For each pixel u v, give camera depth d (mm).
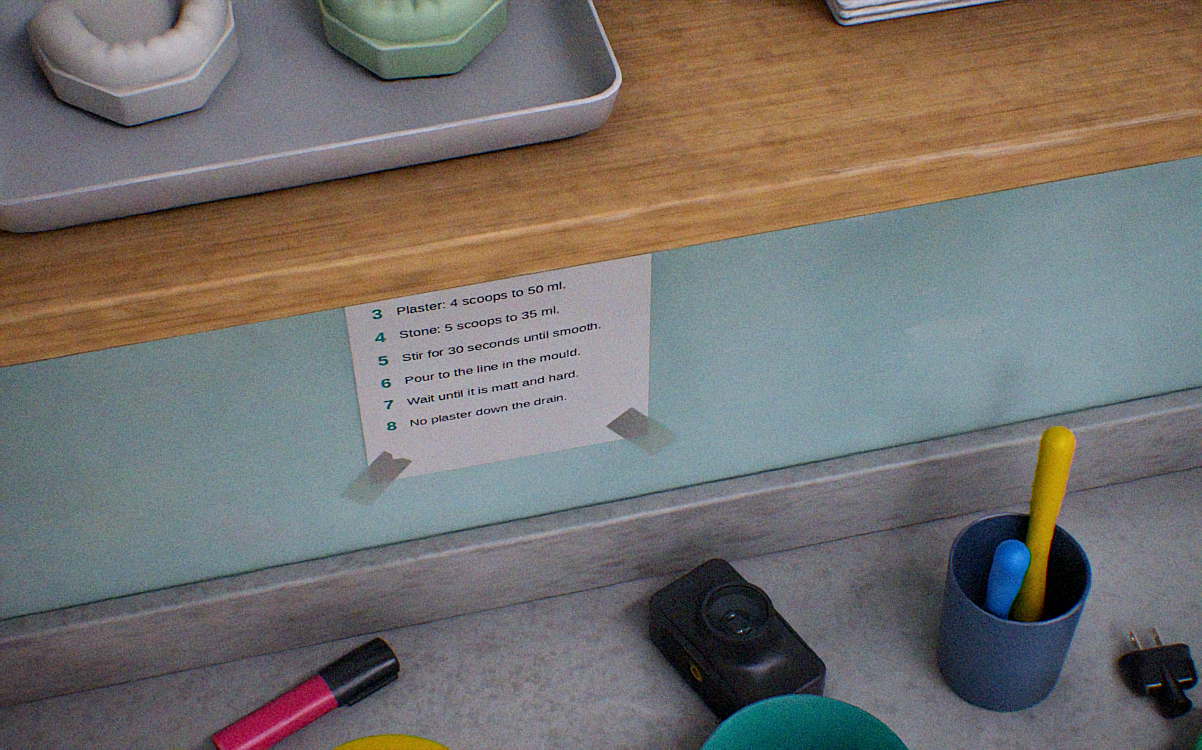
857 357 979
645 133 587
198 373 879
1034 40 614
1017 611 980
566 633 1029
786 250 908
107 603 978
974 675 971
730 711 969
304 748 984
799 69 607
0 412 868
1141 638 1018
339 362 895
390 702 1002
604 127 590
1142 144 591
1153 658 992
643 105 596
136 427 895
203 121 593
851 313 953
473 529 1006
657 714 992
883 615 1032
